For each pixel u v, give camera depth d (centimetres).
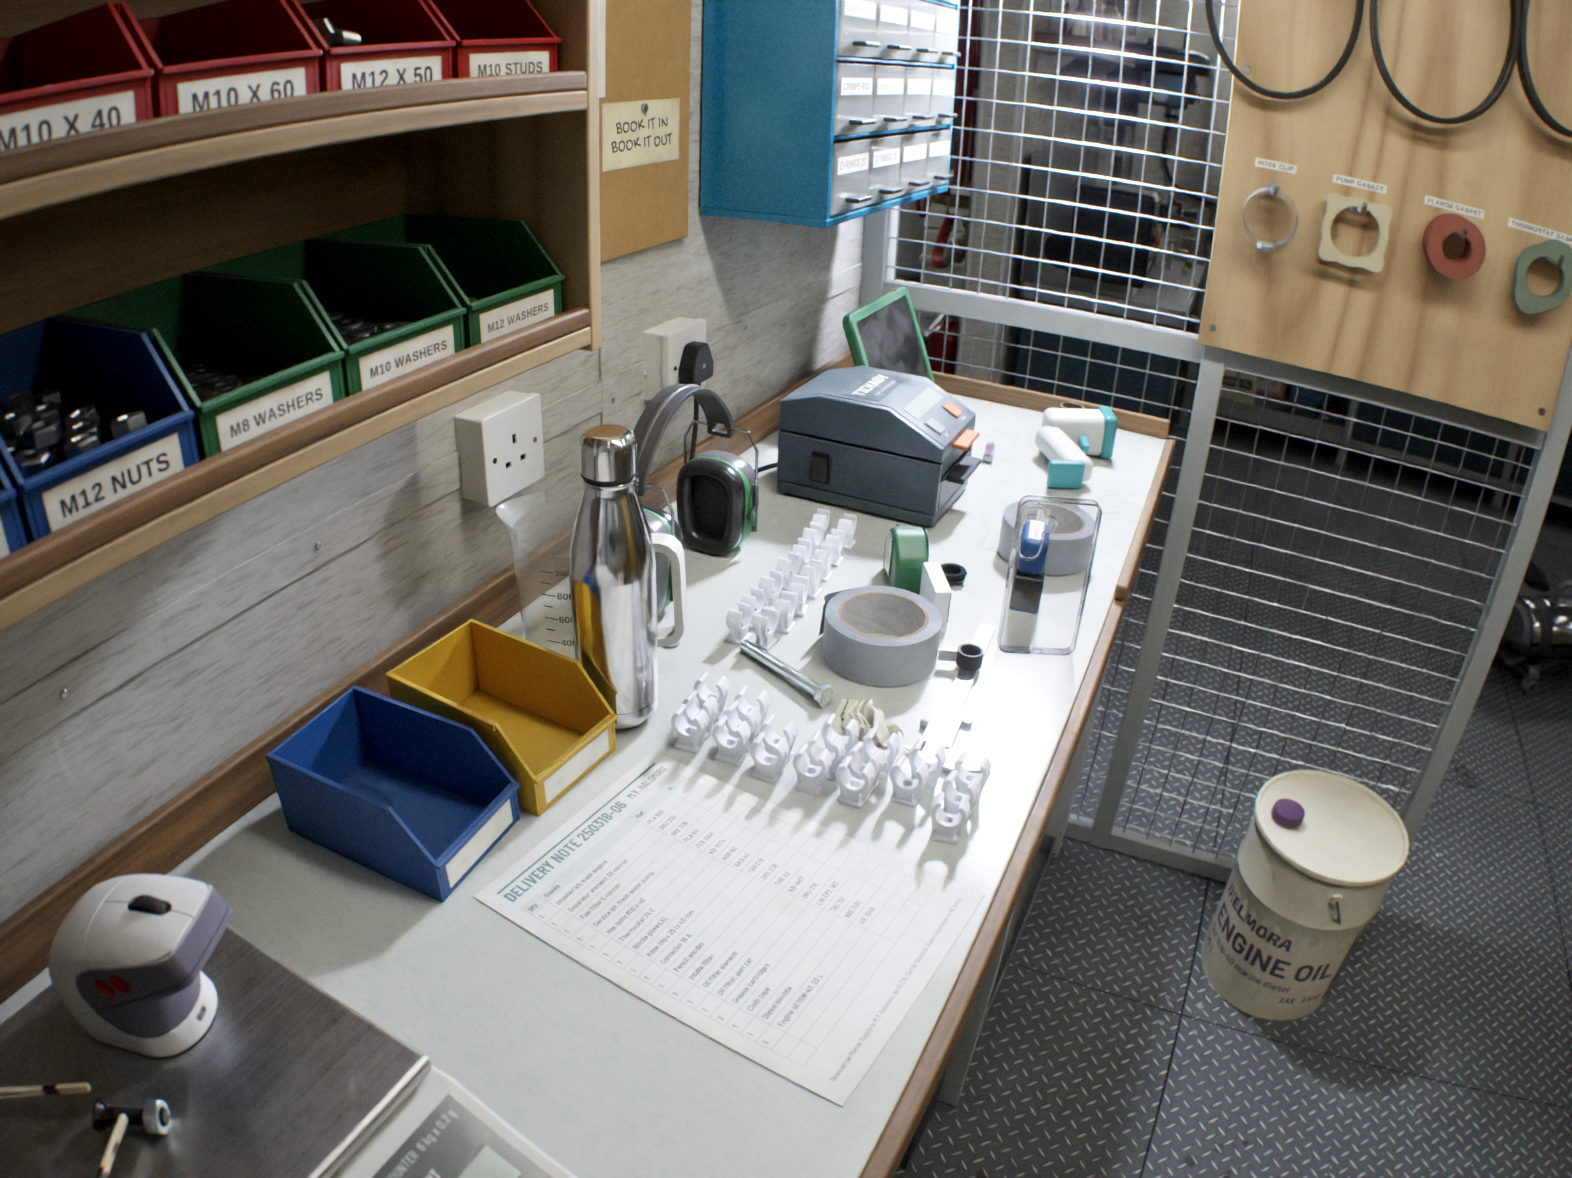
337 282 67.4
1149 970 169.2
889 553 108.7
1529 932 167.0
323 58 47.6
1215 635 272.5
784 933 67.4
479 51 57.6
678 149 109.9
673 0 100.7
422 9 54.9
